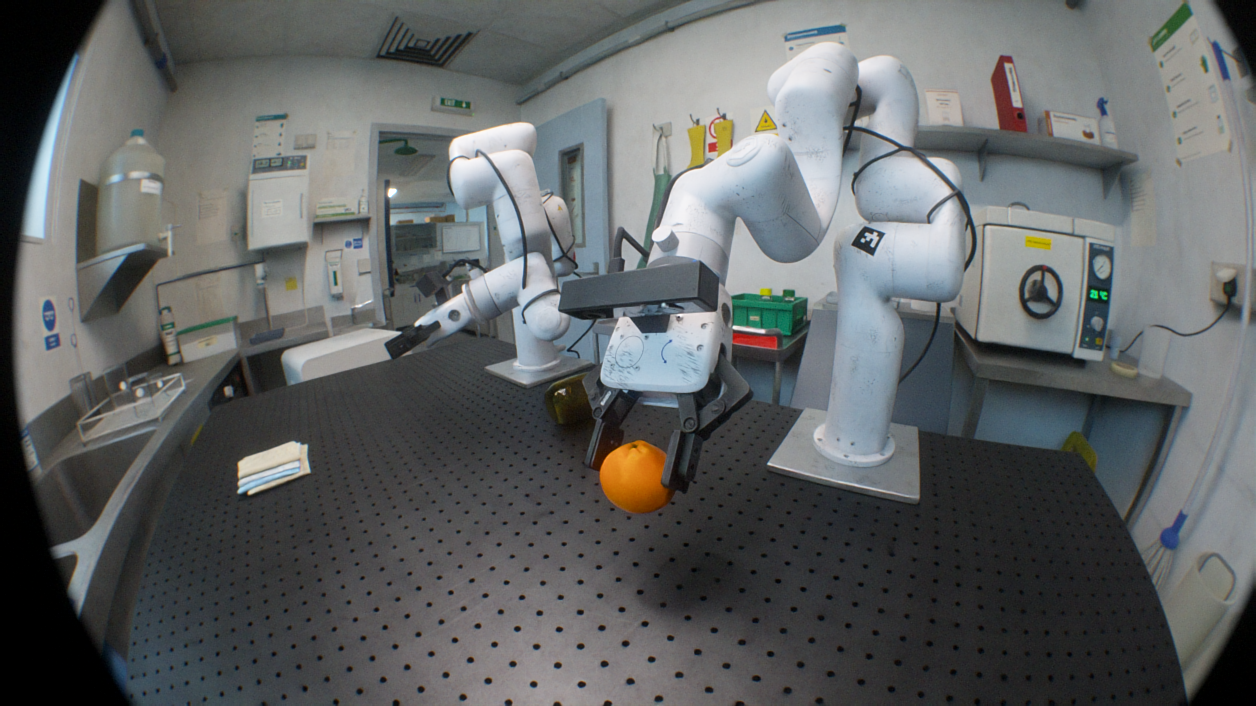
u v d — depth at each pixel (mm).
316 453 417
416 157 4277
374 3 936
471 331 5289
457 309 513
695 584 274
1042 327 596
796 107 340
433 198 7633
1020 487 297
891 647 172
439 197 7637
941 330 902
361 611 188
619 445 292
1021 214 585
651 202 1888
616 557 310
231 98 739
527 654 194
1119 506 424
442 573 261
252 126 927
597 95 1961
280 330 1242
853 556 280
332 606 179
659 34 1613
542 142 2147
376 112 1568
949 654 144
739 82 1442
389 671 143
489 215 3169
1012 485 307
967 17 736
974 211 991
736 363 1669
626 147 1912
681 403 254
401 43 1380
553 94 2194
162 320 540
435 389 744
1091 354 496
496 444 522
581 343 2249
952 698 107
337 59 1222
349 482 368
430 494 380
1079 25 384
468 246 7154
